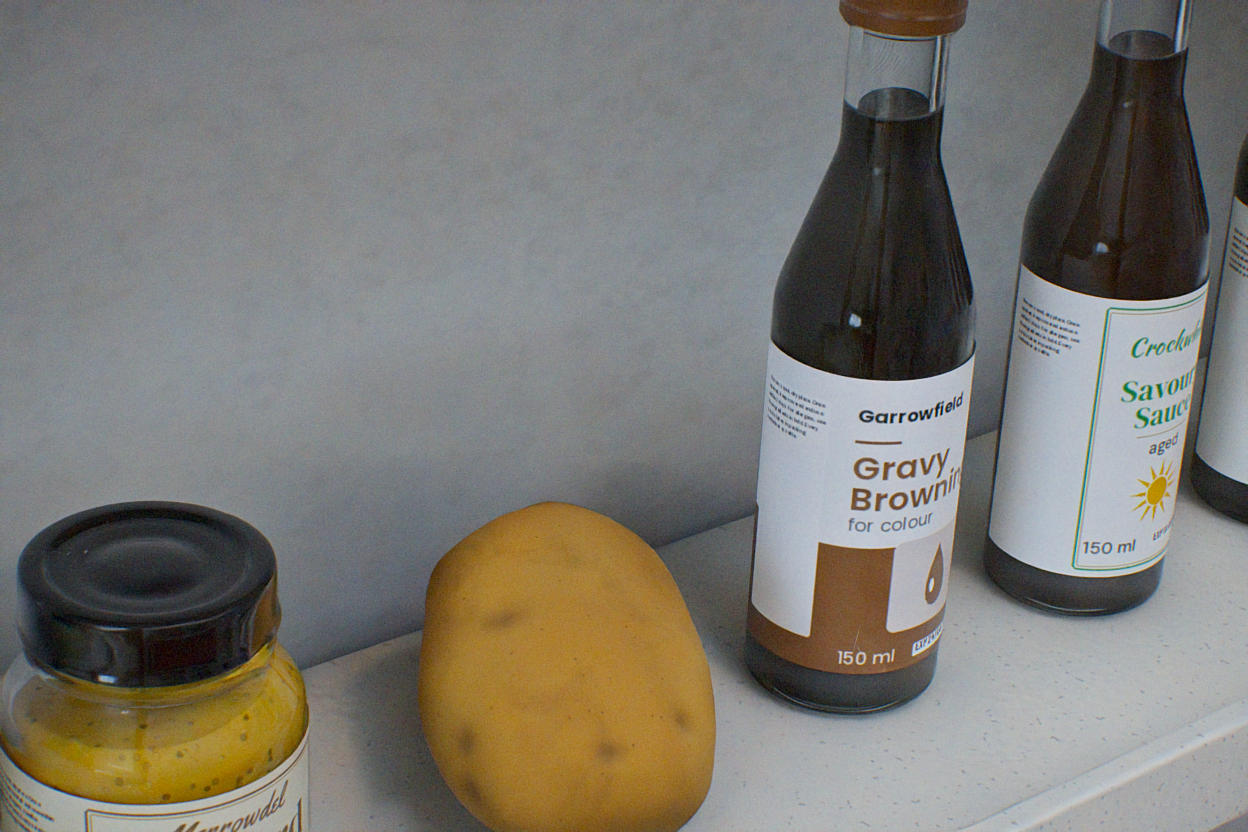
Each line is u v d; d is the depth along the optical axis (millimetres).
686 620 610
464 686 578
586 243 671
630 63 658
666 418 711
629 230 678
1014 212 767
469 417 668
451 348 656
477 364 663
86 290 585
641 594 603
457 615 591
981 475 766
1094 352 665
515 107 641
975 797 626
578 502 703
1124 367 665
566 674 573
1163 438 679
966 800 625
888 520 627
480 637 583
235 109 592
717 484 733
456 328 655
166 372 607
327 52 601
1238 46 803
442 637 590
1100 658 683
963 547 729
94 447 602
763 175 700
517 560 599
